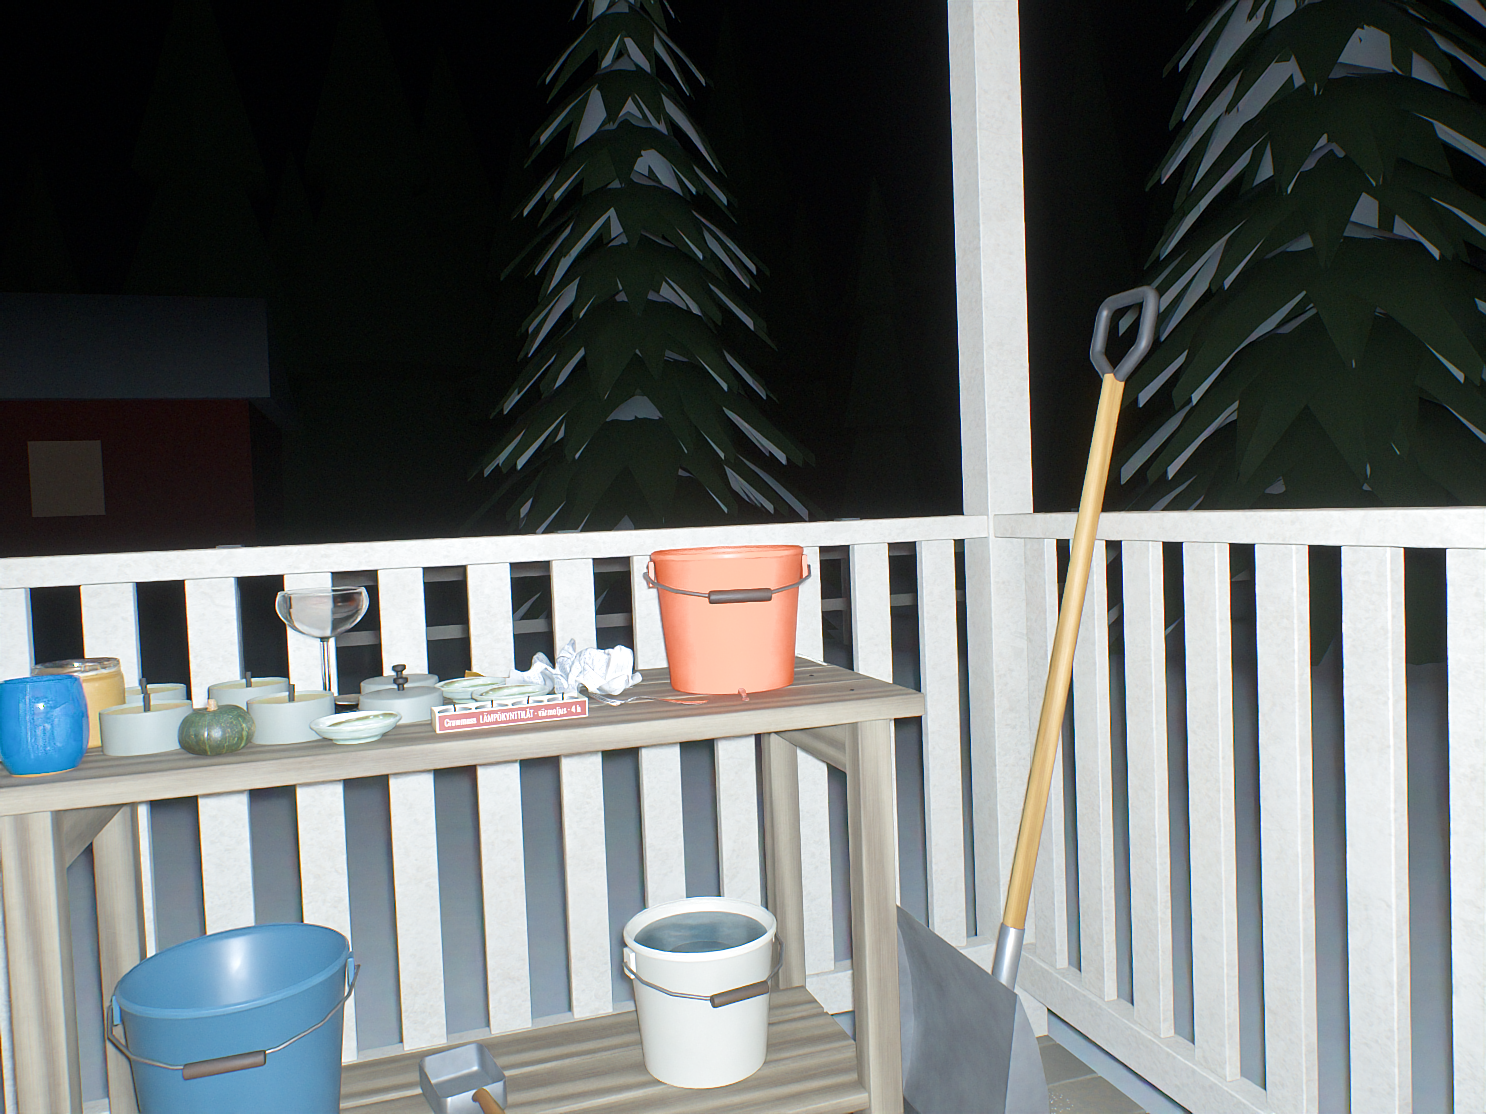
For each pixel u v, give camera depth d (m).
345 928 1.596
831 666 1.623
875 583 1.857
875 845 1.363
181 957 1.348
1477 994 1.106
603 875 1.718
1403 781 1.194
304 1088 1.236
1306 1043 1.327
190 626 1.519
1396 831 1.192
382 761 1.153
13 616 1.450
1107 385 1.603
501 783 1.663
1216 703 1.436
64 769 1.099
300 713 1.204
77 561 1.450
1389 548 1.179
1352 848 1.242
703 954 1.379
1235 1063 1.456
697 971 1.383
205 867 1.533
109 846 1.385
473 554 1.616
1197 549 1.455
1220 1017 1.459
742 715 1.283
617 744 1.235
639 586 1.724
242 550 1.514
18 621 1.452
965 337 1.933
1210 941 1.469
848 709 1.327
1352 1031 1.255
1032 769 1.588
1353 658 1.228
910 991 1.742
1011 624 1.908
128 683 1.496
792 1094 1.385
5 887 1.061
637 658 1.729
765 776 1.701
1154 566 1.549
